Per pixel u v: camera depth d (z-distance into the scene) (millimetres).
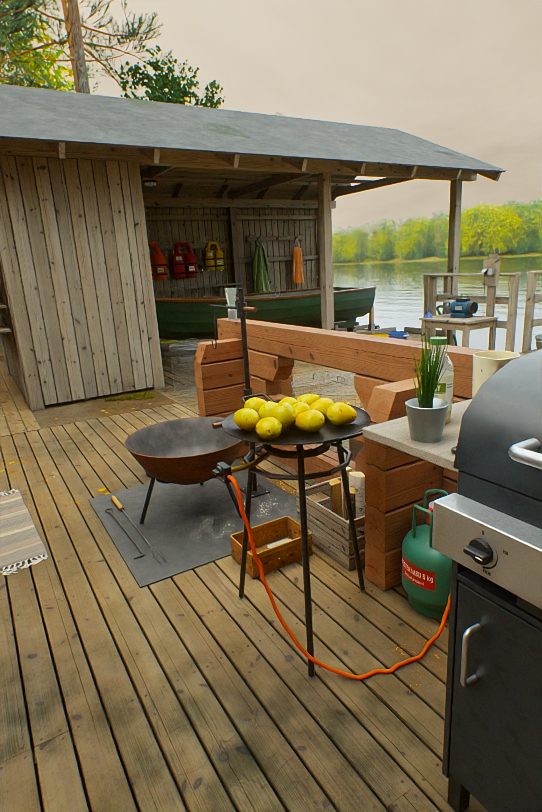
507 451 846
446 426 1178
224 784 1254
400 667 1571
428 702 1442
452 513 886
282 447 3015
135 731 1401
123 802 1215
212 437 2804
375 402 1805
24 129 4182
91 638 1770
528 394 856
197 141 4982
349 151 6017
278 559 2098
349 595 1923
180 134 5103
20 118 4459
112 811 1196
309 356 2594
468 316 6324
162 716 1445
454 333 7734
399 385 1827
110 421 4370
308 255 10047
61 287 4746
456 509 884
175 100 11071
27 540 2443
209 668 1609
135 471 3238
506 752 962
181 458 2264
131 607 1929
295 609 1861
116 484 3053
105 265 4930
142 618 1859
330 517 2114
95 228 4795
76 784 1265
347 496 1785
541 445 796
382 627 1746
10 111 4604
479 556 823
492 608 926
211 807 1193
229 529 2444
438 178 6934
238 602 1918
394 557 1910
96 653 1698
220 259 8975
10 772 1305
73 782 1270
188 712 1454
